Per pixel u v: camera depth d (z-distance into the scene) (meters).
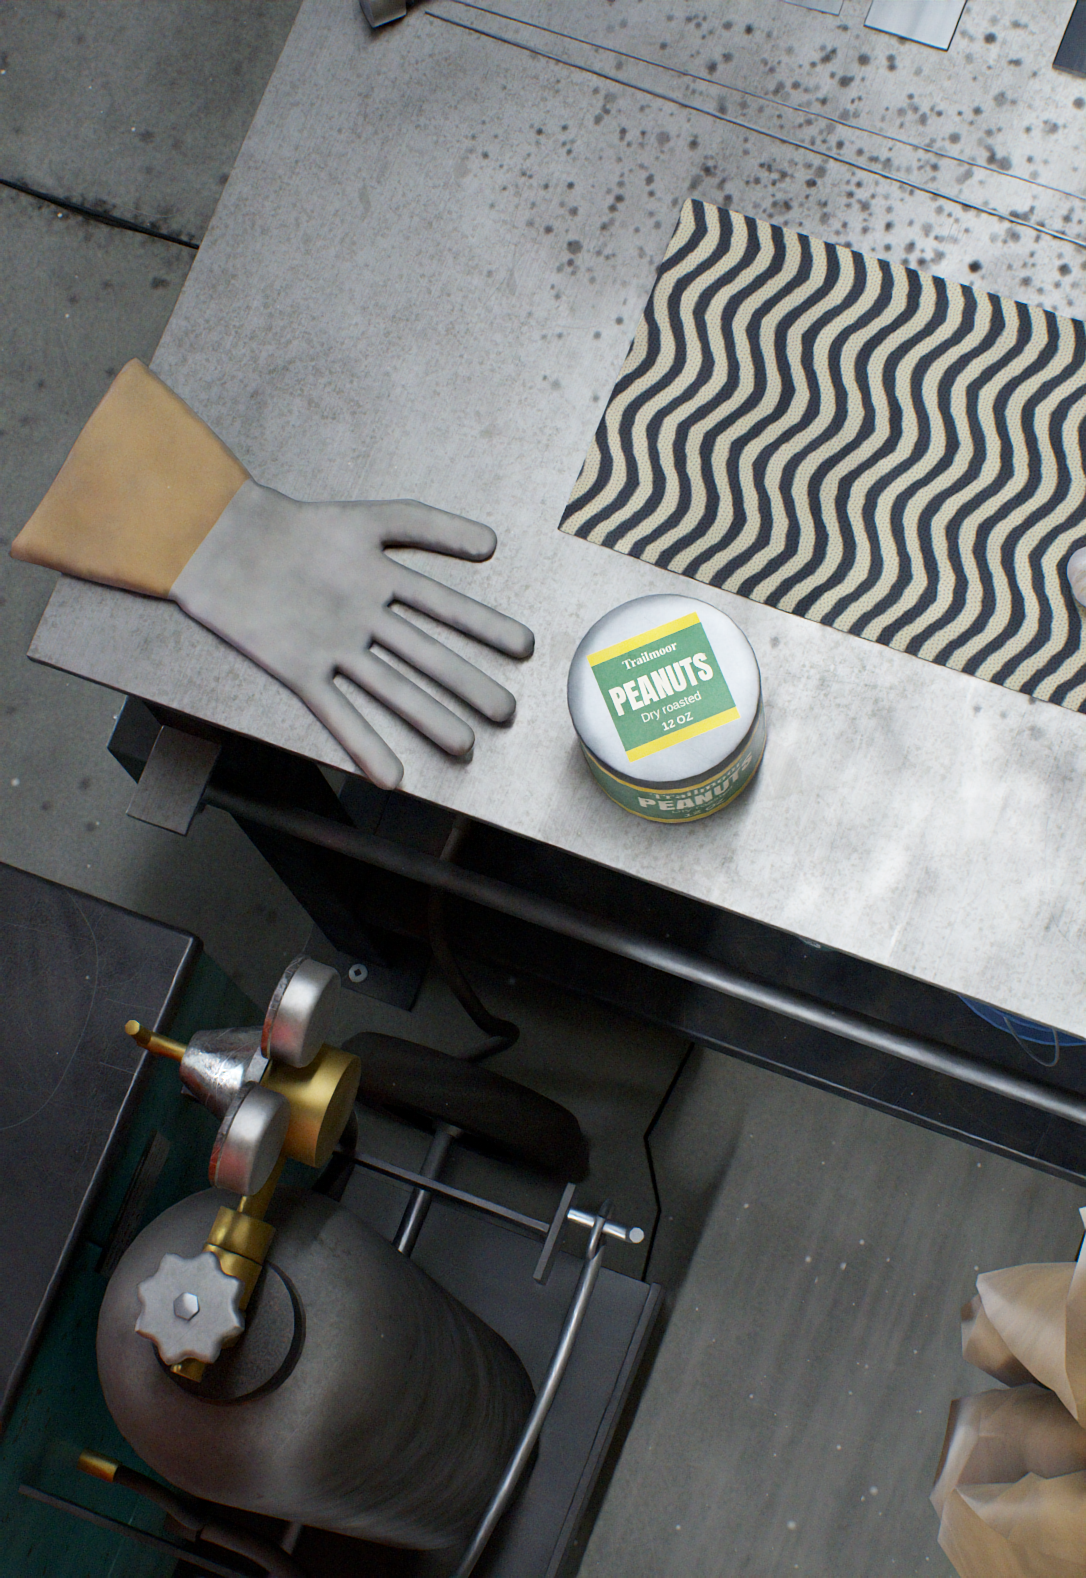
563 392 1.934
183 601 1.919
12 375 2.951
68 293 2.964
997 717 1.862
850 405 1.913
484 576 1.912
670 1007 2.533
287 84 1.999
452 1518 2.378
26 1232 1.968
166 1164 2.112
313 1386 1.843
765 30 1.976
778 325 1.929
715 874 1.857
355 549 1.912
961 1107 2.492
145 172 2.985
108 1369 1.878
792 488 1.905
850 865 1.851
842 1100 2.723
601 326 1.942
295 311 1.963
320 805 2.373
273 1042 1.739
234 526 1.923
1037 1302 1.399
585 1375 2.600
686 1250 2.707
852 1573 2.634
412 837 2.579
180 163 2.984
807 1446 2.660
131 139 2.994
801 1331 2.682
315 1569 2.585
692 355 1.930
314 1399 1.844
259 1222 1.790
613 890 2.553
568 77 1.982
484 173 1.972
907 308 1.924
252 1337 1.821
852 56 1.967
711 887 1.855
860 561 1.890
